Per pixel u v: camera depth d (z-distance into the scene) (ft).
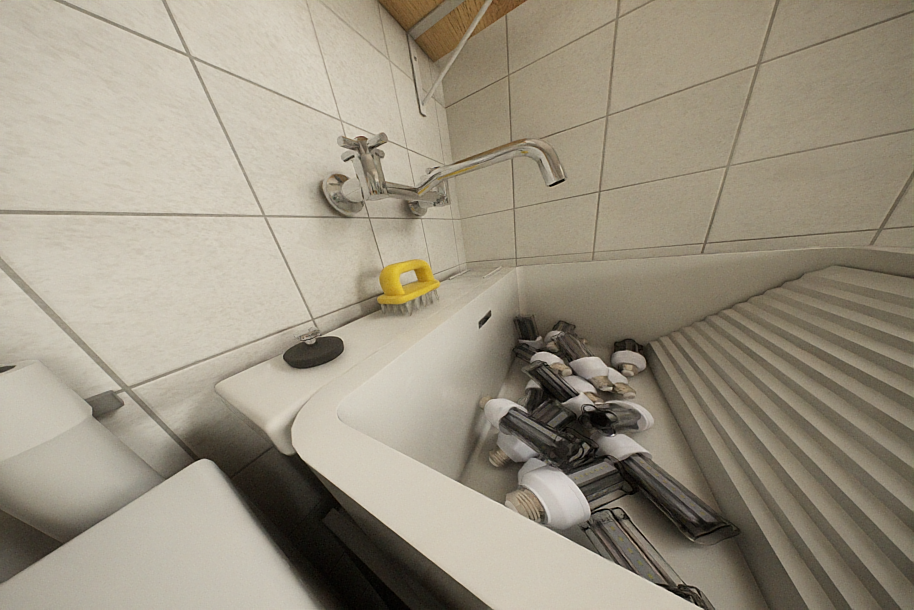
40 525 0.365
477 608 0.209
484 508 0.237
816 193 1.045
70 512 0.376
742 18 0.951
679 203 1.273
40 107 0.420
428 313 0.921
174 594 0.264
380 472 0.292
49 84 0.426
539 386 1.214
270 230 0.748
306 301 0.863
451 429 0.848
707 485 0.784
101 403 0.472
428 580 0.293
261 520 0.404
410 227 1.377
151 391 0.552
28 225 0.417
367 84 1.046
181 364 0.593
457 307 0.944
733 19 0.962
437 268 1.678
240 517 0.339
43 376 0.369
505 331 1.489
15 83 0.401
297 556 0.472
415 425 0.658
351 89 0.976
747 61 0.987
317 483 0.945
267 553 0.293
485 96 1.497
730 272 1.209
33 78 0.413
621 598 0.169
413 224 1.401
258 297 0.730
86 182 0.464
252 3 0.674
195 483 0.402
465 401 0.955
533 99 1.386
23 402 0.339
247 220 0.694
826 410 0.680
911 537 0.459
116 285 0.501
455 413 0.876
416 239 1.436
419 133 1.400
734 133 1.084
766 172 1.087
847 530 0.512
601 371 1.172
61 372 0.453
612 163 1.337
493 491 0.862
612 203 1.415
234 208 0.666
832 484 0.571
